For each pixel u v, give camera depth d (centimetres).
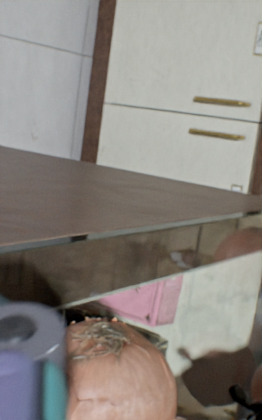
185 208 49.9
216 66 141.9
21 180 53.5
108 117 159.5
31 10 145.4
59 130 162.0
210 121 143.6
